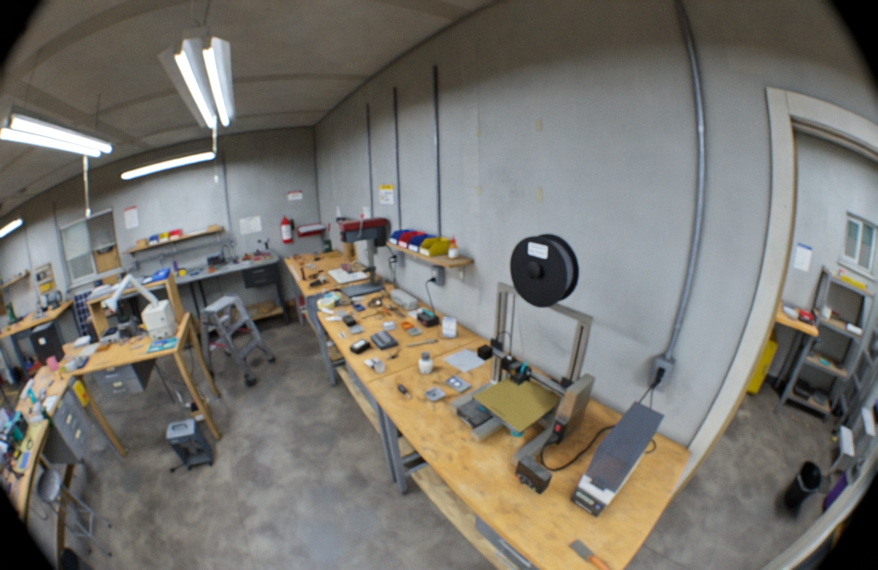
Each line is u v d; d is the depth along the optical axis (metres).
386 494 1.505
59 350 0.928
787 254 0.450
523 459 0.743
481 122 1.290
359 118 2.424
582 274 1.042
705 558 0.577
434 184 1.705
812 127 0.230
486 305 1.545
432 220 1.799
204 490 1.241
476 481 0.771
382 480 1.610
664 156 0.684
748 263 0.518
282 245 3.991
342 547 1.114
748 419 1.391
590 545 0.491
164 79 1.045
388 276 2.507
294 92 2.154
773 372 1.598
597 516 0.567
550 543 0.530
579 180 0.967
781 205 0.388
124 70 0.682
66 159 1.120
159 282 1.605
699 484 1.104
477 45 1.162
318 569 0.947
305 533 1.160
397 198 2.072
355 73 1.948
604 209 0.912
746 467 0.996
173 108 1.566
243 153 3.322
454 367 1.366
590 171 0.921
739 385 0.542
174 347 1.468
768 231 0.441
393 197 2.146
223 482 1.361
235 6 0.703
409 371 1.345
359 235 2.109
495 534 0.710
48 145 0.380
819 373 1.004
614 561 0.417
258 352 3.003
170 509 0.971
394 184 2.106
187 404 1.972
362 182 2.602
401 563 1.050
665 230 0.741
